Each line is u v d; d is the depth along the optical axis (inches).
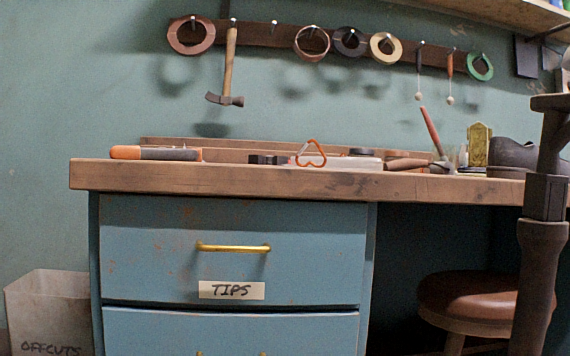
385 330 47.12
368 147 47.19
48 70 41.00
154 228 23.21
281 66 45.25
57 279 40.08
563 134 15.99
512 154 30.83
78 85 41.73
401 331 47.47
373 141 47.25
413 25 47.53
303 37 44.54
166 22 42.99
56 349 31.77
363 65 46.71
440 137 48.60
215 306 24.65
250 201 24.02
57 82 41.27
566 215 35.64
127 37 42.36
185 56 40.97
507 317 26.45
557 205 16.85
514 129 50.41
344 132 46.67
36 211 41.51
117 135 42.75
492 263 48.01
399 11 47.18
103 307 22.97
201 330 23.87
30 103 40.83
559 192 16.79
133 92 42.82
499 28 49.59
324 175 23.75
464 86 48.92
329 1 45.77
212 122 44.35
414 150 48.11
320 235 24.75
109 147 42.66
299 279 24.67
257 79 44.90
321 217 24.71
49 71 41.03
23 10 39.92
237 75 44.54
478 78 45.94
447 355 29.59
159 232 23.27
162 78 43.26
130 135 42.99
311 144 45.42
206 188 22.75
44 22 40.53
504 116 50.07
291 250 24.52
